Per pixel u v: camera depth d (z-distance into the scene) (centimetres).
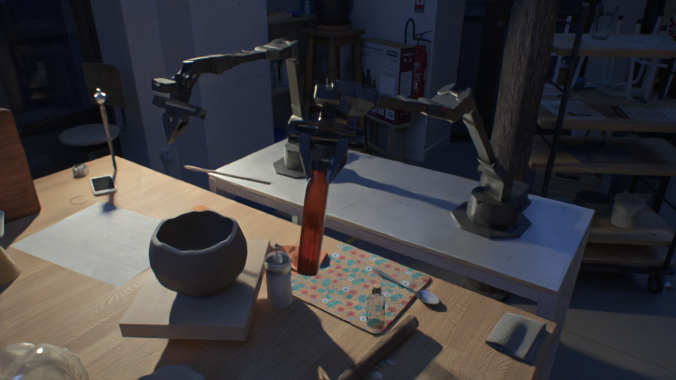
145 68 291.8
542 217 140.9
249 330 103.6
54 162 296.2
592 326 220.5
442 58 372.6
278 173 168.5
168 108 128.6
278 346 99.4
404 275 120.4
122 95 277.8
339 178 165.7
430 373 92.9
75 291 115.8
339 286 116.6
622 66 406.0
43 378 72.4
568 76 197.3
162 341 100.8
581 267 236.2
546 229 134.8
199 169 124.0
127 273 122.2
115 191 163.6
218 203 156.2
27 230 141.4
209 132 305.2
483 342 100.2
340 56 404.8
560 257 122.4
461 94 113.0
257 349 98.7
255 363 95.3
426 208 146.1
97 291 115.8
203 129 302.6
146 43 288.0
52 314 108.5
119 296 114.1
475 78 412.2
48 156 292.4
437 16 346.6
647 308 231.5
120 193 163.0
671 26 204.1
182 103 127.2
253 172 170.4
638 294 241.0
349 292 114.5
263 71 329.6
